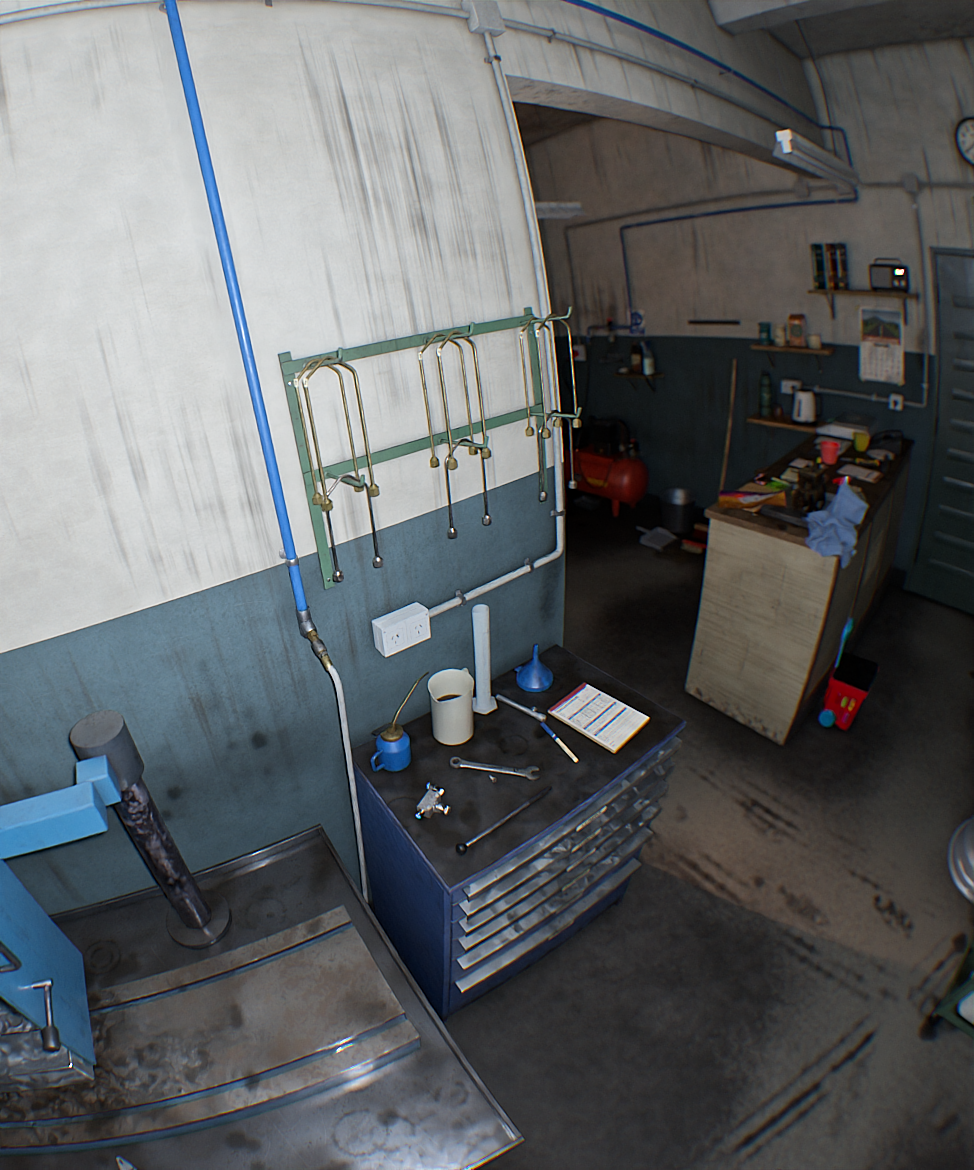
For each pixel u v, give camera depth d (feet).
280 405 3.326
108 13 2.407
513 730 3.834
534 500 4.219
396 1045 1.847
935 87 2.576
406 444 3.645
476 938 3.005
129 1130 1.488
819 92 4.993
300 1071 1.796
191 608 3.435
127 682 3.404
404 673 4.161
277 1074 1.838
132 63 2.544
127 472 3.112
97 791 2.243
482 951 3.157
